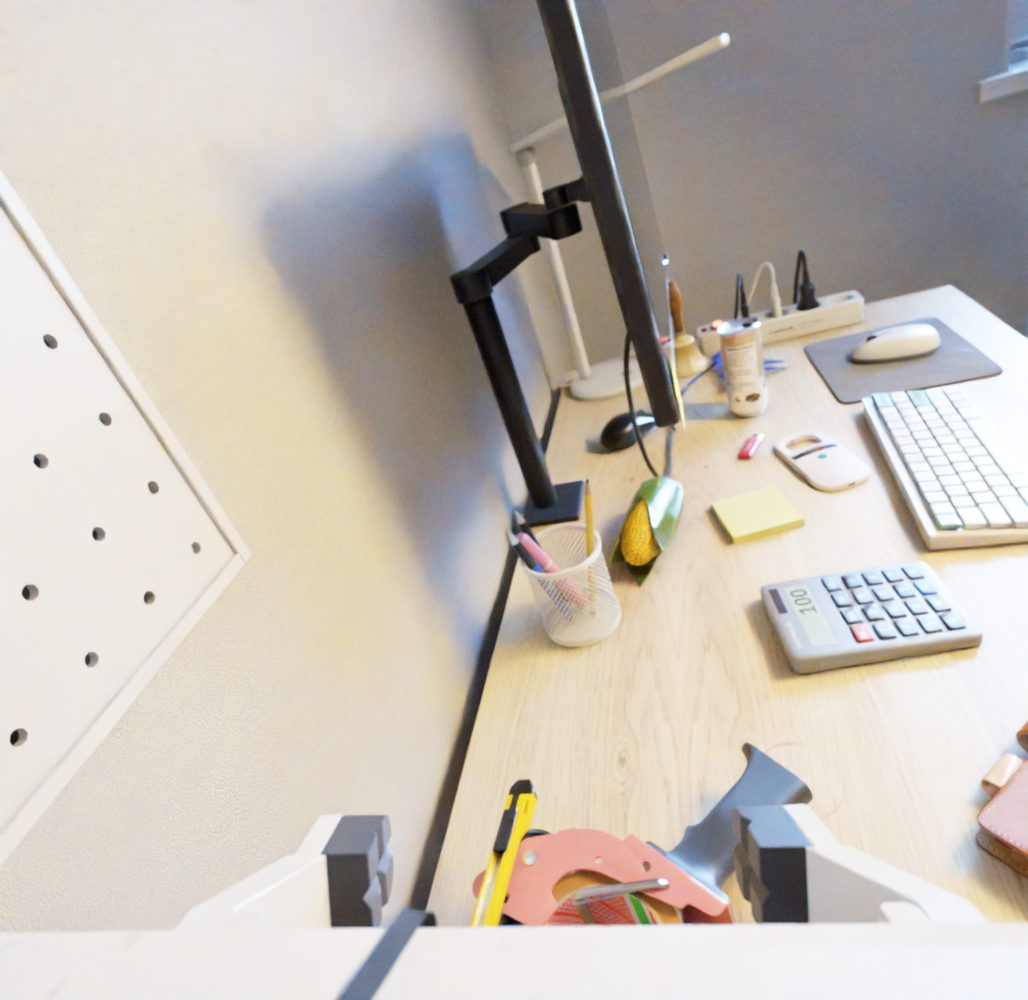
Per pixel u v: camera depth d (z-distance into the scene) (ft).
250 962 0.270
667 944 0.268
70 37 1.092
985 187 3.900
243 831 1.177
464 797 1.762
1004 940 0.260
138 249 1.159
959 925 0.273
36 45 1.028
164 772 1.042
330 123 1.915
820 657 1.709
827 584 1.905
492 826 1.662
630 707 1.837
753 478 2.578
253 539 1.323
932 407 2.472
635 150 2.391
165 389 1.167
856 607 1.814
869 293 4.359
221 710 1.173
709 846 1.312
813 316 3.487
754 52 3.740
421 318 2.332
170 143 1.276
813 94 3.800
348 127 2.023
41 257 0.881
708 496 2.571
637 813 1.569
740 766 1.587
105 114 1.136
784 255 4.324
